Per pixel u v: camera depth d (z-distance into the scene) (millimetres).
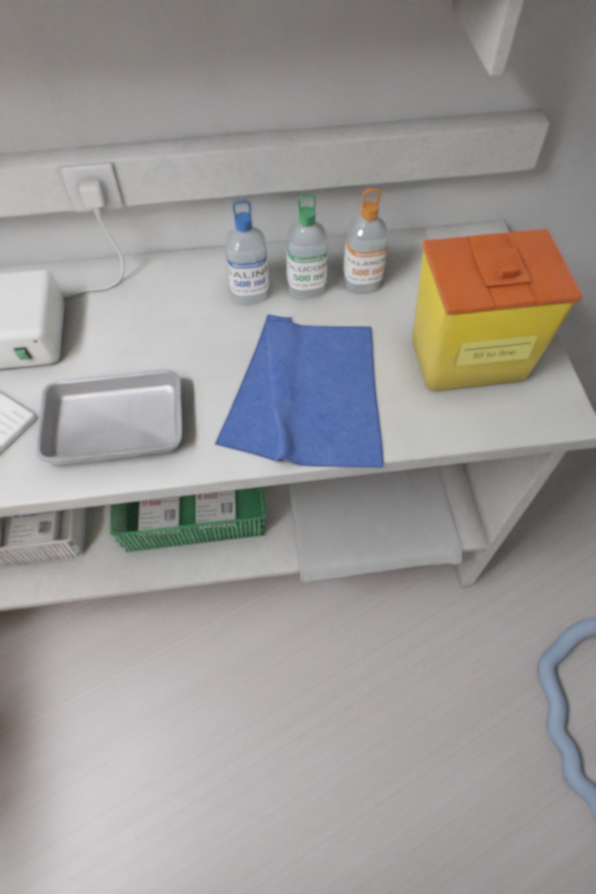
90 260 1237
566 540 1866
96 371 1086
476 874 1429
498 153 1103
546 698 1616
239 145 1041
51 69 939
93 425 1022
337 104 1041
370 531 1537
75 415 1033
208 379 1074
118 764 1557
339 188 1180
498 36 793
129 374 1037
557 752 1562
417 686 1649
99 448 998
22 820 1494
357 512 1565
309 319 1147
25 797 1520
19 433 1011
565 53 1017
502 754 1561
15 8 866
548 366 1083
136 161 1029
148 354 1105
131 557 1511
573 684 1648
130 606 1771
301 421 1023
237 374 1080
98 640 1720
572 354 1731
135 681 1662
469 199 1240
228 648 1706
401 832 1474
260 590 1792
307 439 1004
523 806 1500
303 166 1076
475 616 1746
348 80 1010
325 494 1593
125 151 1035
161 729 1599
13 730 1600
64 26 893
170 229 1210
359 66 993
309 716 1612
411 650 1698
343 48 967
